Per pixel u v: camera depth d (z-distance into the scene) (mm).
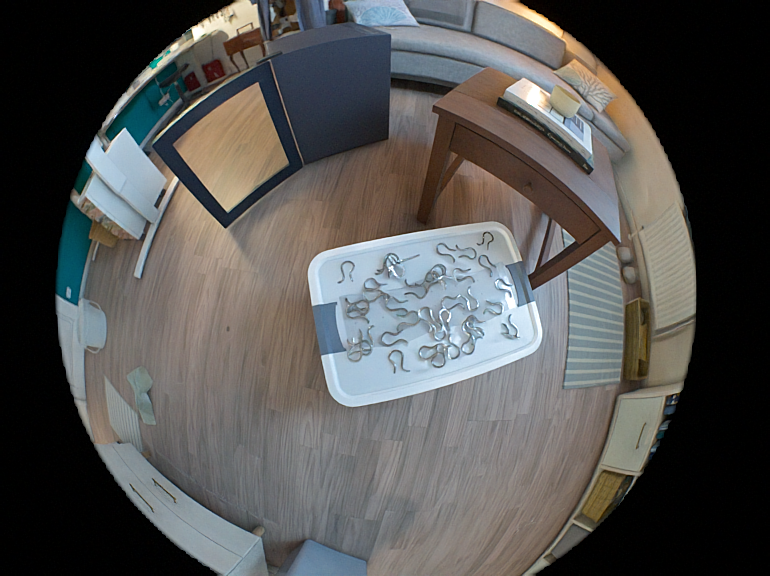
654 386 496
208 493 592
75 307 599
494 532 542
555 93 309
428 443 690
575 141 333
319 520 599
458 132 446
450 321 531
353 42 443
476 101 408
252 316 800
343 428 708
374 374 500
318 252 853
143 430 641
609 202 347
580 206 358
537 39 566
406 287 550
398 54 813
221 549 261
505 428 689
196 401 714
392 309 530
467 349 510
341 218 885
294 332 786
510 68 684
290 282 828
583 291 798
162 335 778
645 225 723
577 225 418
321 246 859
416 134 1003
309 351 771
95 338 640
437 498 626
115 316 798
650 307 696
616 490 293
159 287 835
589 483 531
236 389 734
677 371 292
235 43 893
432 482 648
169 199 954
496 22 598
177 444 650
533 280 711
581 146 329
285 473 657
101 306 815
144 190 775
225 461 653
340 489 645
